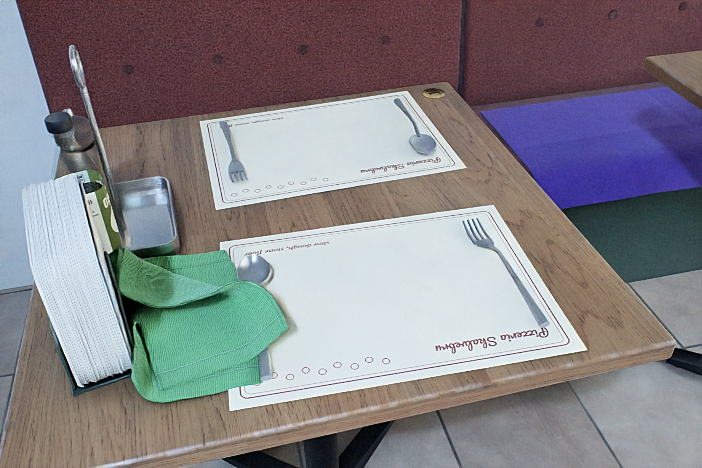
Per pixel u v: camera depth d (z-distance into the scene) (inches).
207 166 41.03
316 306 30.73
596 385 63.74
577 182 60.87
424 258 33.27
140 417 26.06
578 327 29.21
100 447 25.01
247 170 40.47
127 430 25.59
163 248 33.21
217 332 29.17
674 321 70.17
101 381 27.37
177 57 62.51
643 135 65.44
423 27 66.18
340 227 35.55
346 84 67.49
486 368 27.51
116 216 36.77
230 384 27.00
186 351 28.35
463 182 38.74
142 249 32.89
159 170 40.83
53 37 59.30
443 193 37.89
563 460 57.38
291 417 25.85
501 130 67.10
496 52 69.24
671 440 58.66
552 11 68.26
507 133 66.58
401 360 27.96
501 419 60.96
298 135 43.78
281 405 26.32
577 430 59.76
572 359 27.76
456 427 60.41
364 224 35.70
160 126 45.42
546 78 72.06
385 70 67.62
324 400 26.45
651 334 28.75
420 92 48.42
